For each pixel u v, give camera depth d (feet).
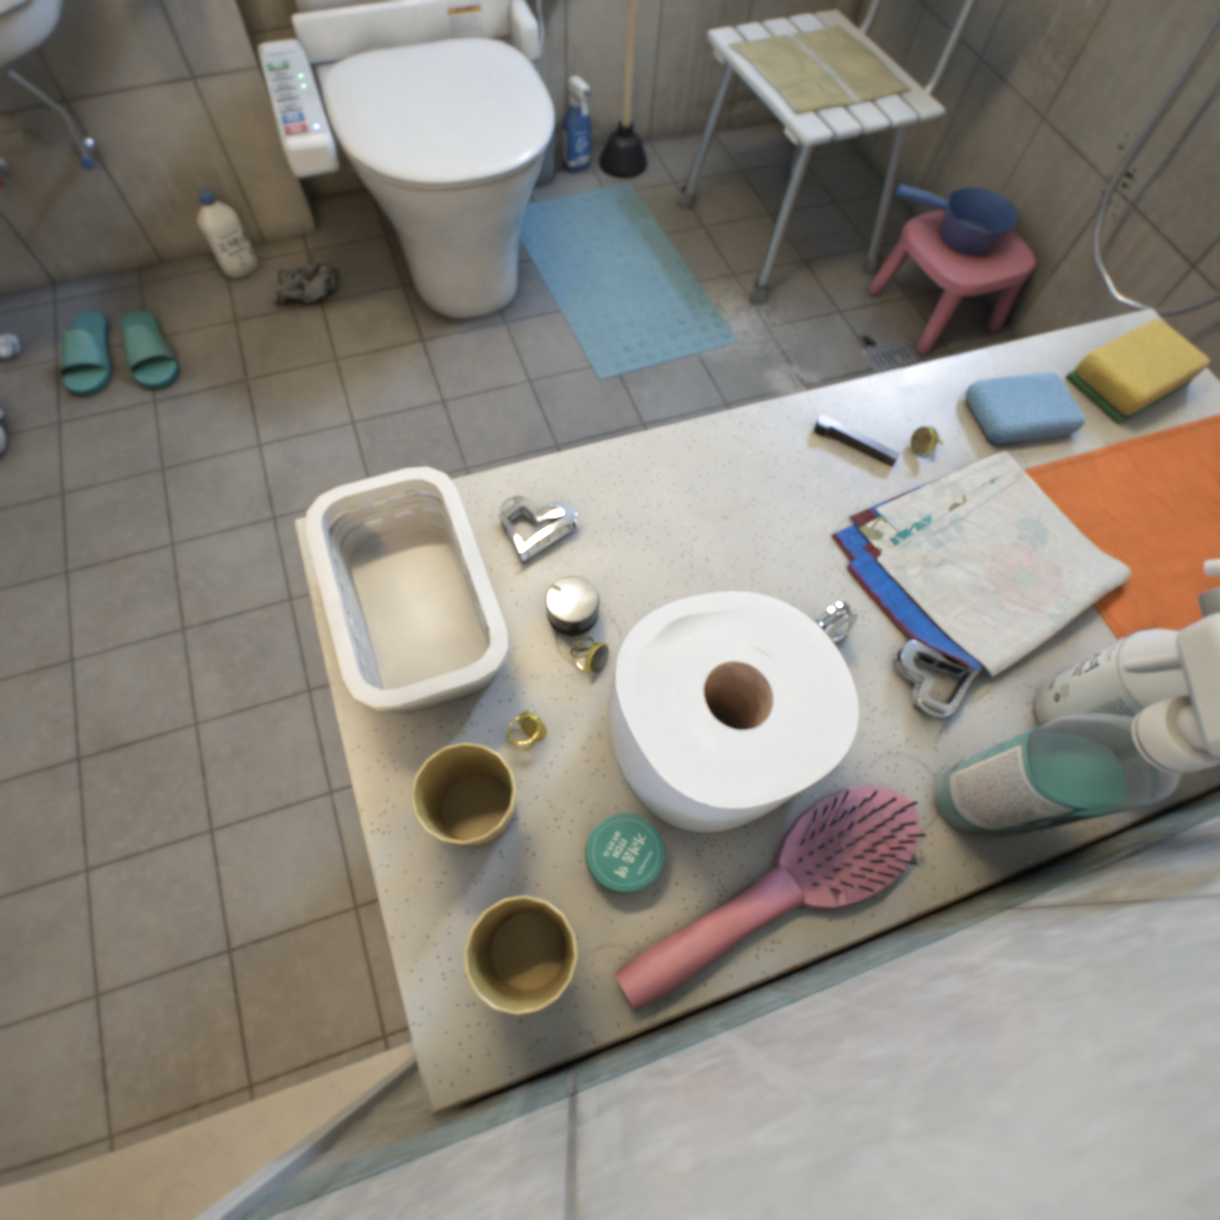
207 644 4.349
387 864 1.495
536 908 1.377
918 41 5.786
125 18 4.285
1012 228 5.528
